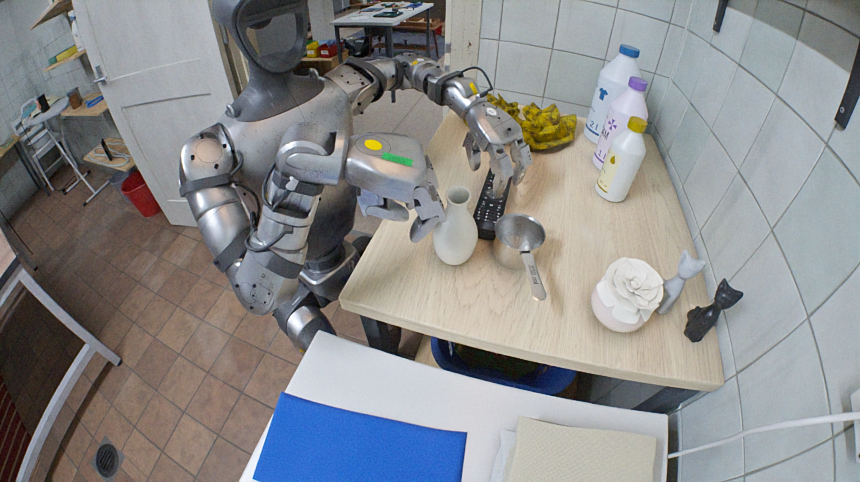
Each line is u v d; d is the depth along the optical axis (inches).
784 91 12.24
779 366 10.38
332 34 132.84
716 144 20.48
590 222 23.25
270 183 13.38
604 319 16.32
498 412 16.05
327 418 15.55
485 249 21.46
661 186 26.75
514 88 37.62
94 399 39.96
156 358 48.29
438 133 31.77
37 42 53.78
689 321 16.73
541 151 29.87
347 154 12.78
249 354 51.04
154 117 50.67
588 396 36.45
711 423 14.14
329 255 25.87
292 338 26.16
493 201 23.43
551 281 19.65
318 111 18.09
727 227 18.02
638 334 16.84
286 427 15.02
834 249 8.29
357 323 56.33
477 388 17.03
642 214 24.01
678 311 17.72
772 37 12.63
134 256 65.17
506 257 19.71
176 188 63.81
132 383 44.03
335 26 101.54
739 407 12.32
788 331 10.47
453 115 34.55
